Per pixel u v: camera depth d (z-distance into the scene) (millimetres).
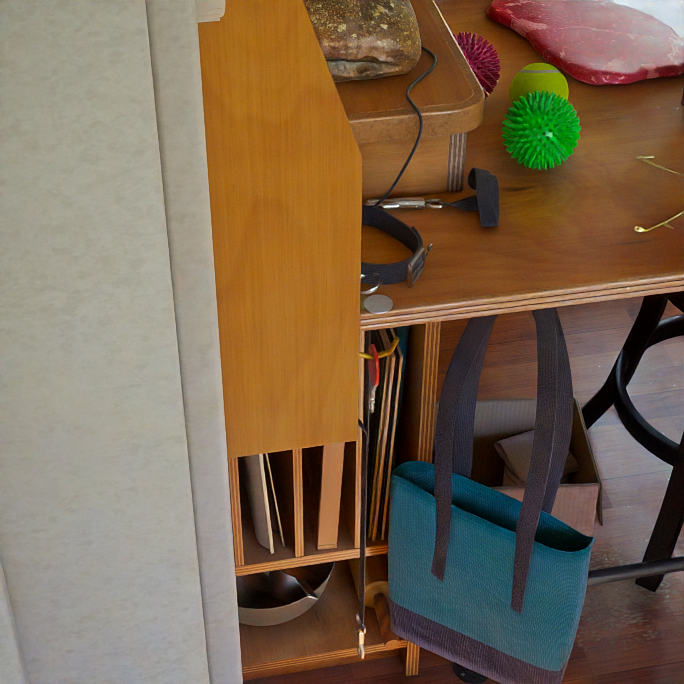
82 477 512
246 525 1909
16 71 403
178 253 473
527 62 1678
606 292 1347
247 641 2025
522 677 1806
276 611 1961
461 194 1459
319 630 2041
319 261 768
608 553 2274
